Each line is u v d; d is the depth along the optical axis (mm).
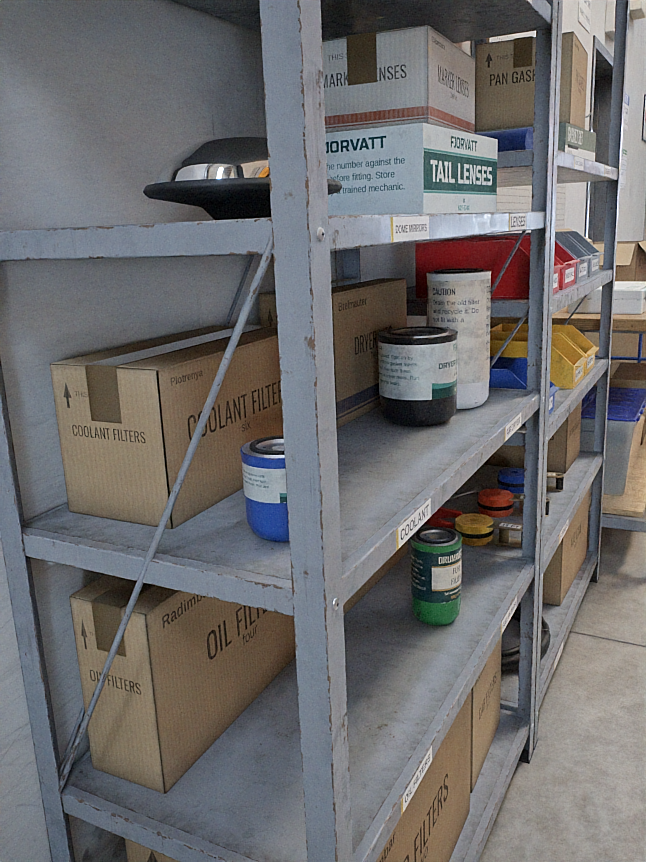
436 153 1163
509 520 2017
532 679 1741
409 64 1145
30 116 954
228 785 1042
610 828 1586
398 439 1280
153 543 842
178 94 1199
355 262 1725
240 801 1012
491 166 1378
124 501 957
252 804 1006
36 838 1062
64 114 1002
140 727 1018
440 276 1395
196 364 950
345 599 800
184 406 935
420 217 899
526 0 1238
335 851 824
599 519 2594
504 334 2262
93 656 1026
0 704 988
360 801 1003
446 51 1211
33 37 949
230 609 1141
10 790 1014
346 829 843
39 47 958
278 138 653
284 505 856
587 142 2169
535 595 1691
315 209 666
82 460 972
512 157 1531
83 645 1030
